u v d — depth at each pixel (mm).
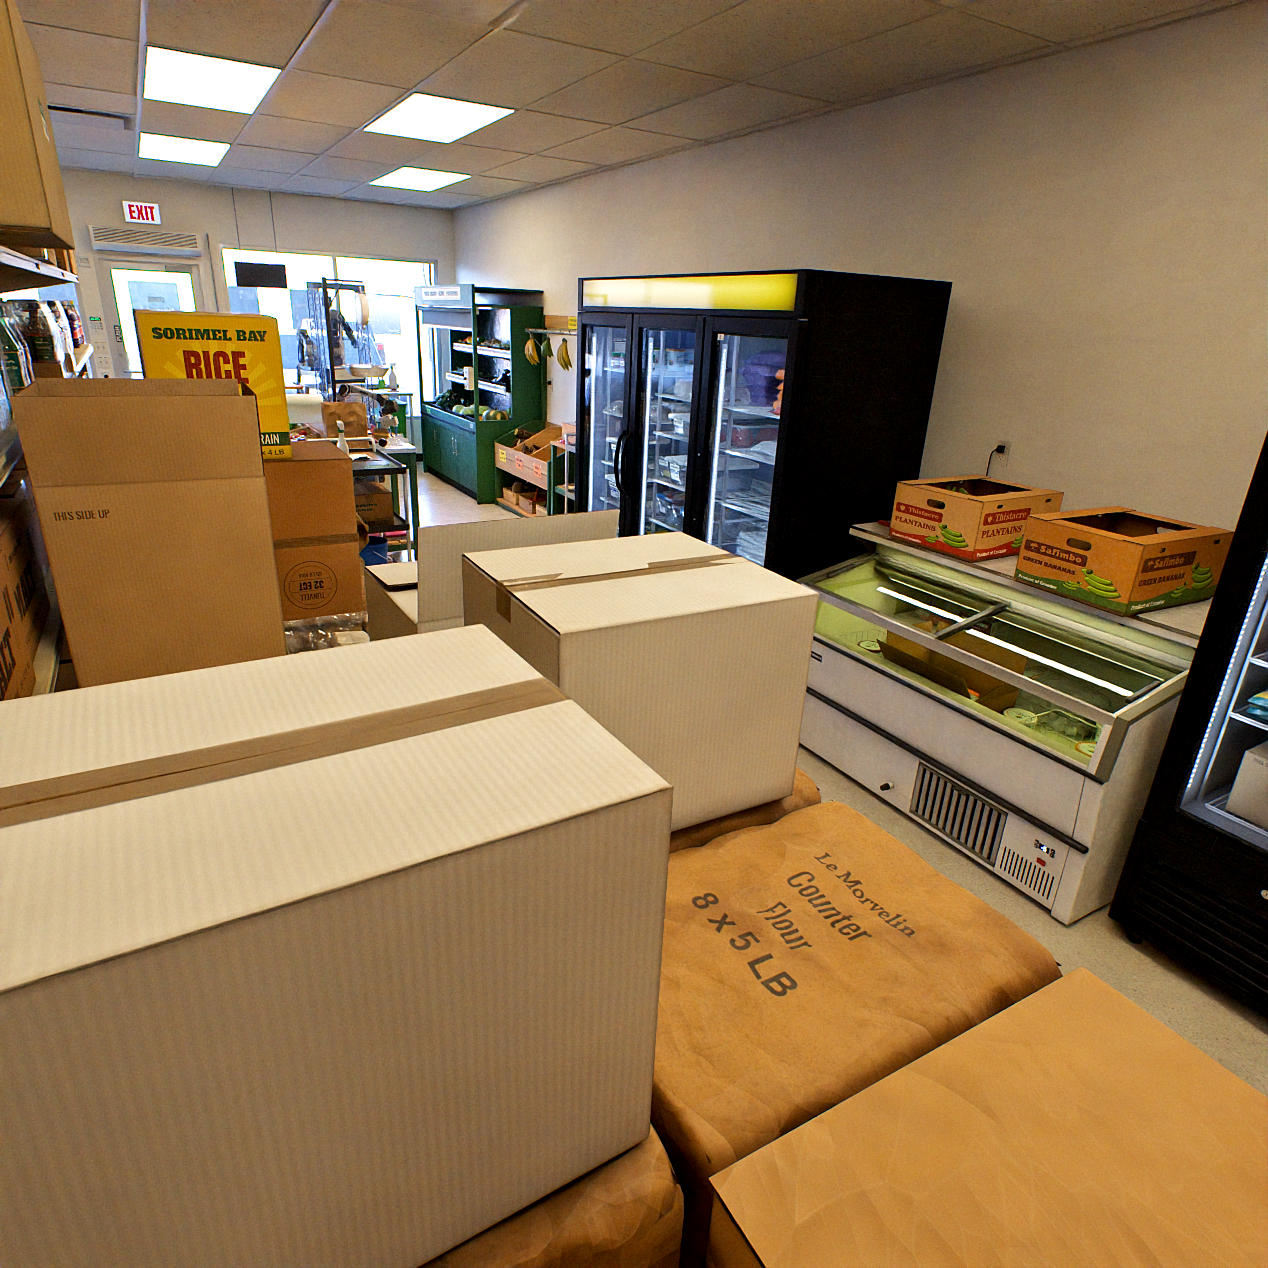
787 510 3483
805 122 4402
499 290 7341
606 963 545
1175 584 2535
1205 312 2899
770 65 3524
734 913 895
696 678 959
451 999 482
